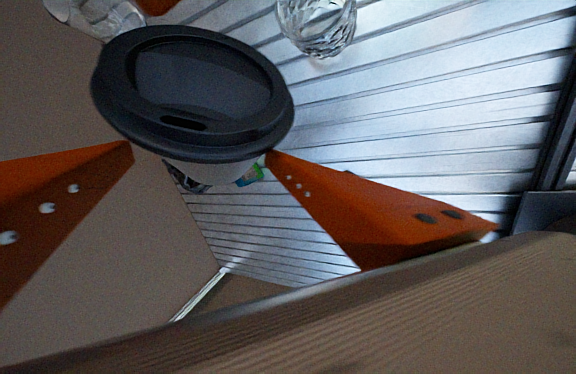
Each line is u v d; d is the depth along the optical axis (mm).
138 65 82
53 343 345
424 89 256
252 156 95
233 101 98
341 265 478
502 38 211
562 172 231
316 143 359
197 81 92
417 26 231
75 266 374
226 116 100
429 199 58
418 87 258
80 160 54
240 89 96
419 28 231
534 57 217
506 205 285
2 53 309
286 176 88
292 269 555
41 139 342
